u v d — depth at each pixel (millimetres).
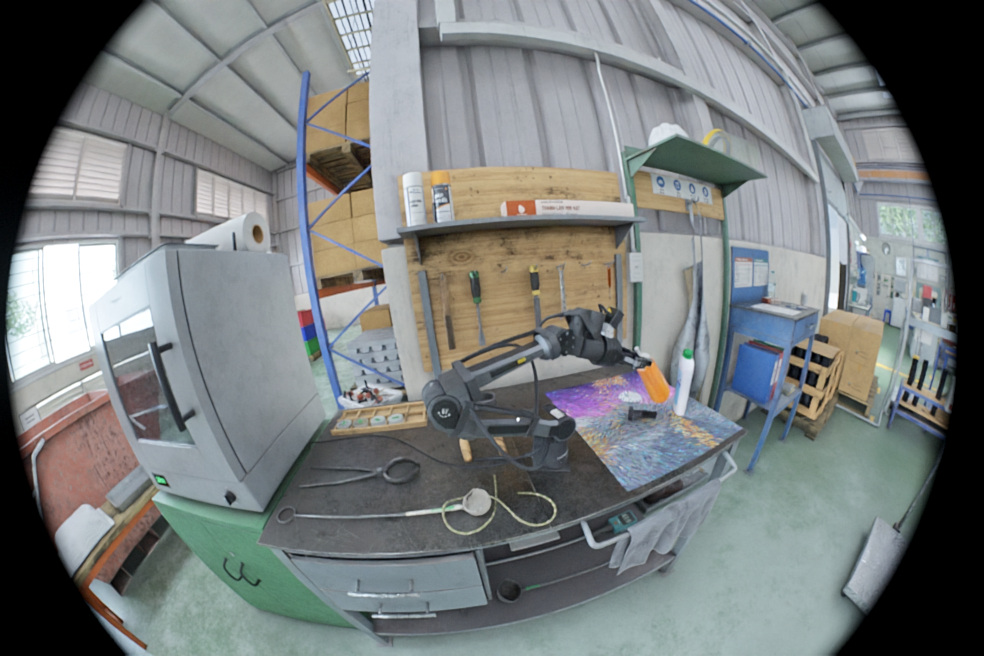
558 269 943
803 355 1110
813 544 358
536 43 722
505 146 999
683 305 1141
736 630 291
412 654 542
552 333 513
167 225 2790
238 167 4883
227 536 421
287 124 4884
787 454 972
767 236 1359
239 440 470
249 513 463
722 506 917
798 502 630
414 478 606
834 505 418
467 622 607
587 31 840
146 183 1923
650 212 1166
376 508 506
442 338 979
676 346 1133
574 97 968
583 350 543
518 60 878
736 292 1180
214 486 426
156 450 362
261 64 2547
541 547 909
